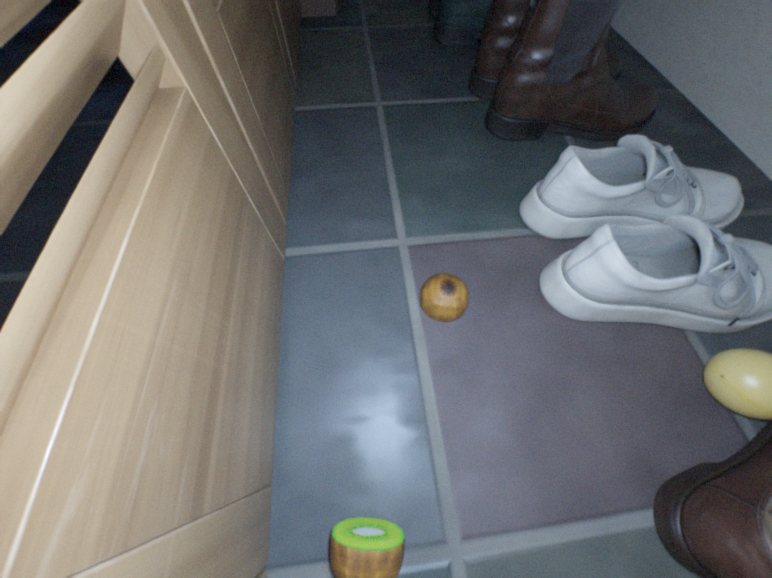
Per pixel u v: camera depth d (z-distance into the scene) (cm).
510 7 41.3
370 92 53.8
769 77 43.1
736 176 44.4
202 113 18.5
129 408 10.9
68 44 10.0
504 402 28.6
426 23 67.9
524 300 33.9
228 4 24.1
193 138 17.1
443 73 57.3
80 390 9.2
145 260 12.5
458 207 40.6
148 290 12.5
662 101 53.9
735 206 35.2
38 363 9.2
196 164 17.2
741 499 20.0
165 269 13.7
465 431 27.3
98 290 10.5
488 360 30.5
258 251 26.1
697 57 52.2
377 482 25.4
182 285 14.9
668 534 22.4
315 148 46.2
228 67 23.0
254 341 23.3
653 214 35.8
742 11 45.2
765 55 43.2
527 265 36.2
